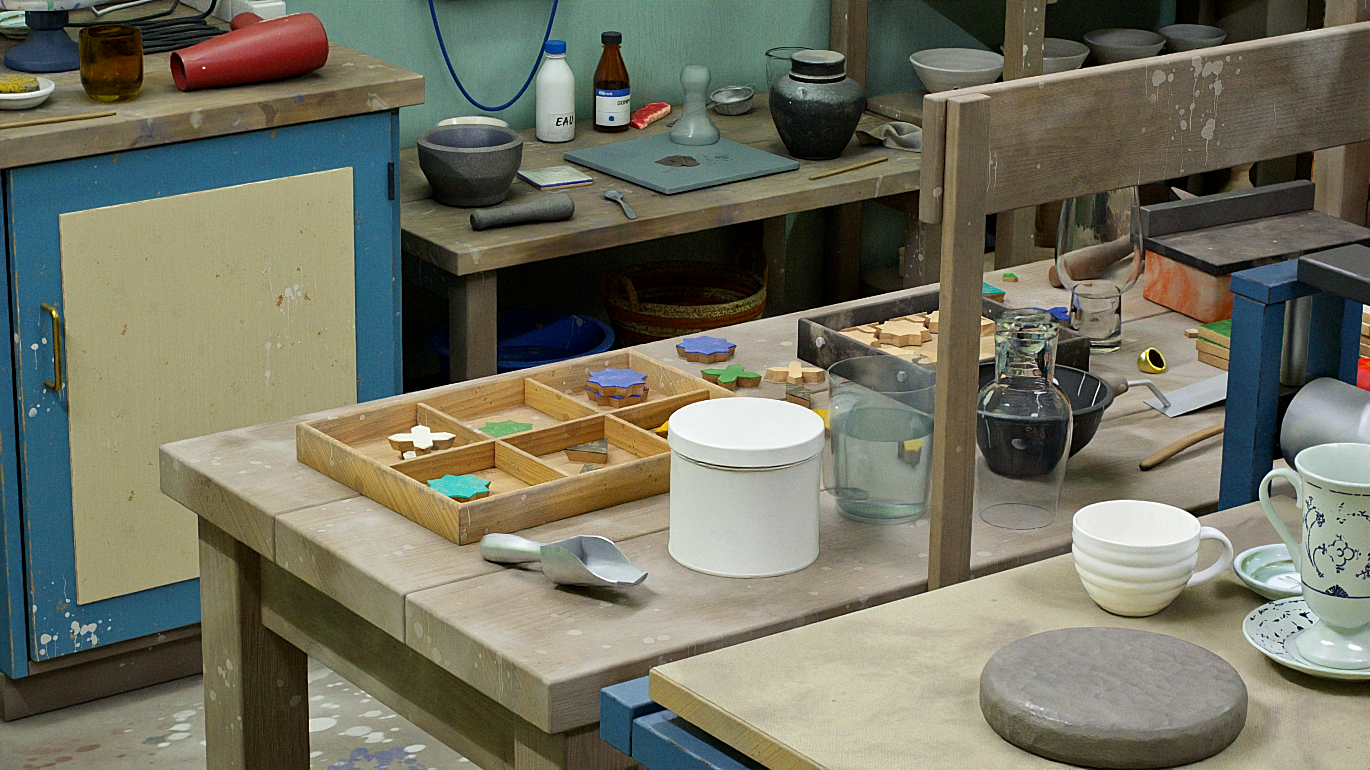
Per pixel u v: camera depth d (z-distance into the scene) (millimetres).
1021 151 2592
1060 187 2627
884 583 2645
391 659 2737
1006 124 2575
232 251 4226
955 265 2561
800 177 4937
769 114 5293
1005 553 2710
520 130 5174
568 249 4653
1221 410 3052
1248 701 2292
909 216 5118
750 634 2559
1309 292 2640
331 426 2897
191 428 4261
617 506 2798
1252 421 2654
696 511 2649
